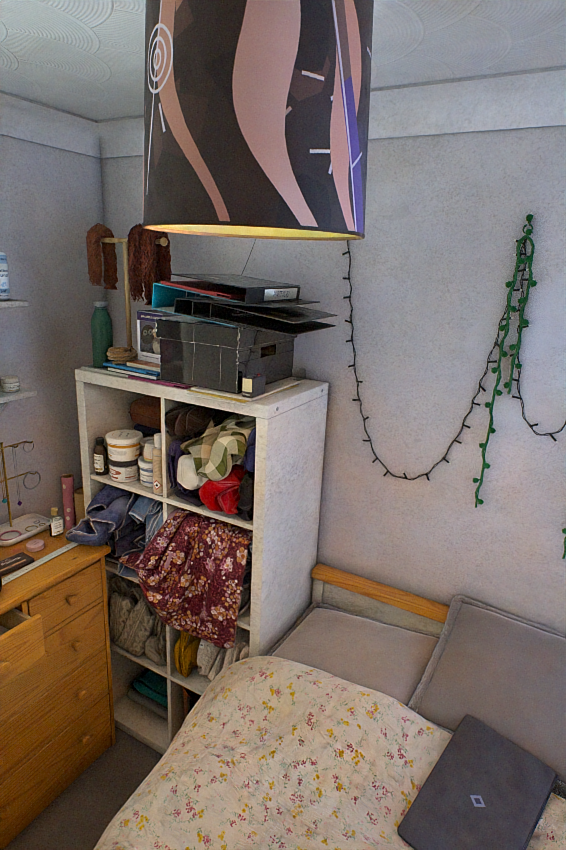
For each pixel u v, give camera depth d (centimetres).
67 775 190.0
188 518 174.2
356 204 59.2
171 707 197.9
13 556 173.7
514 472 156.6
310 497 181.2
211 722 144.6
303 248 172.9
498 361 149.2
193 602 176.5
